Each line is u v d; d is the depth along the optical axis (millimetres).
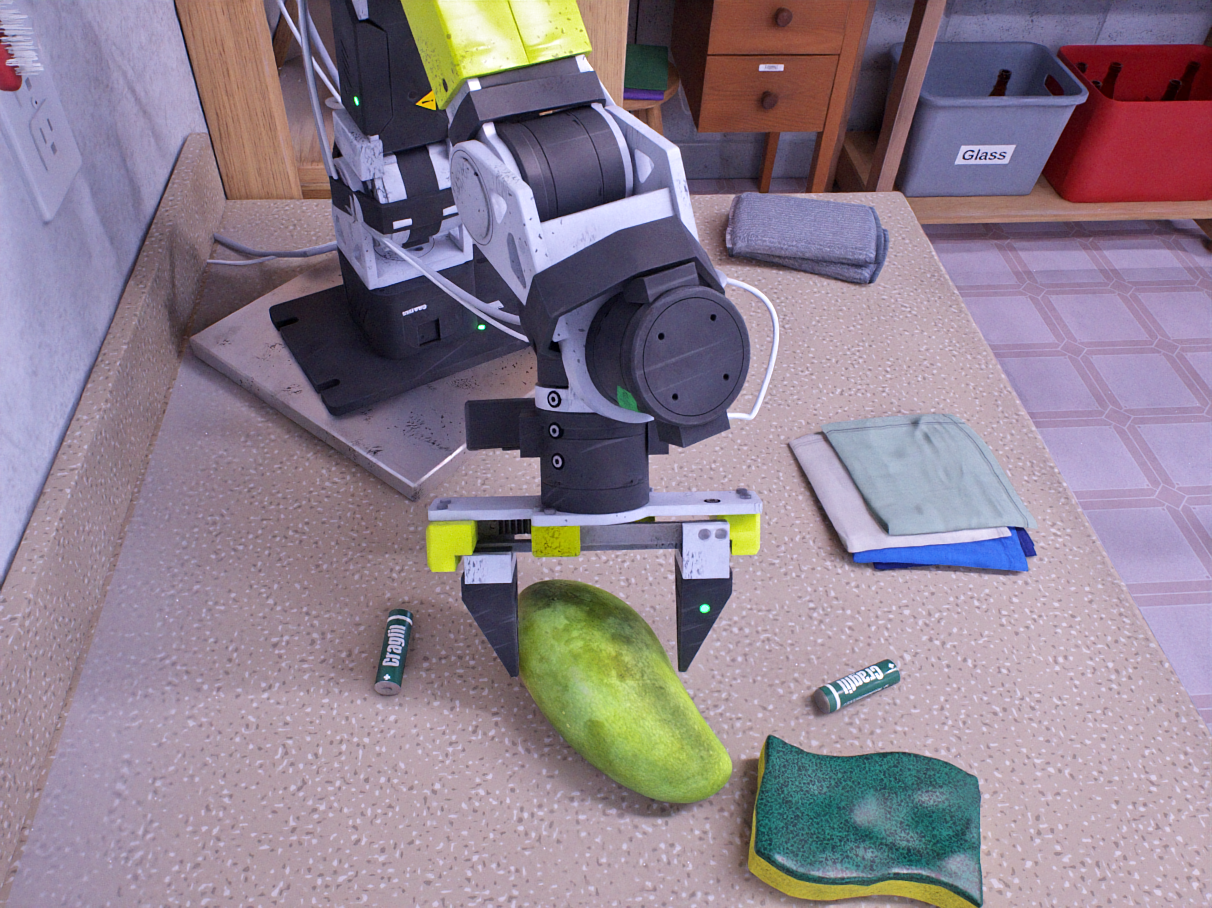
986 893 488
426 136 602
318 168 982
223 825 496
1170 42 2530
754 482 675
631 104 2039
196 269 794
